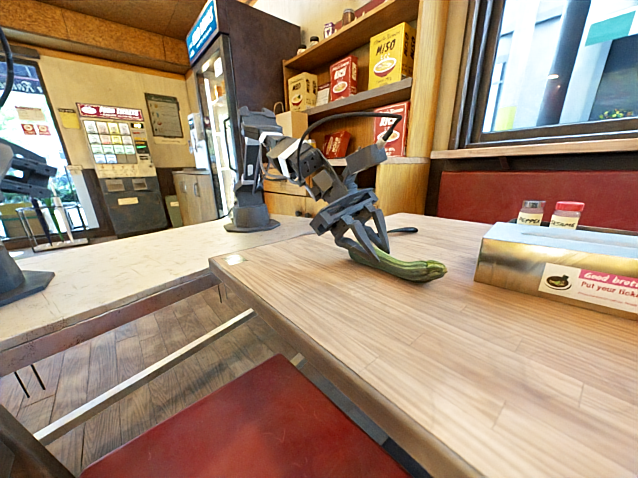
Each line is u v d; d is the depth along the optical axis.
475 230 0.638
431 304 0.304
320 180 0.414
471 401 0.179
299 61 1.478
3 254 0.450
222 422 0.426
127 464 0.368
